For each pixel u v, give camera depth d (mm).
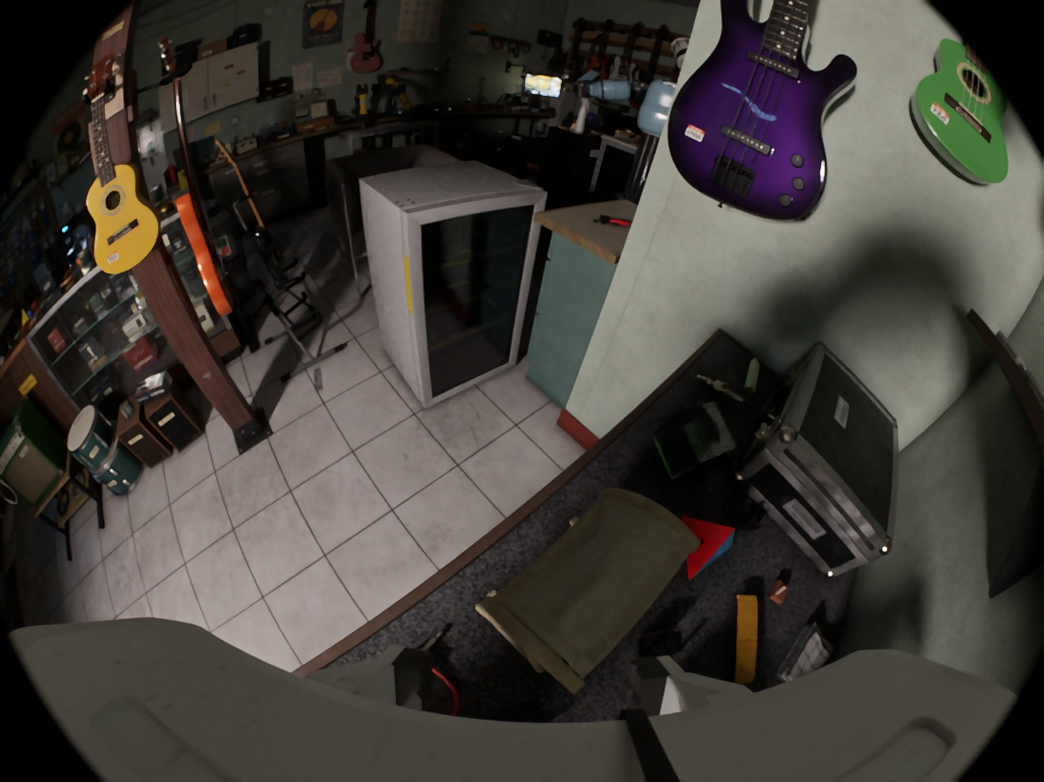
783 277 586
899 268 368
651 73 2721
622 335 1021
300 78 1784
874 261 408
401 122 2433
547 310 1307
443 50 2457
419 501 1210
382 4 1571
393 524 1140
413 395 1490
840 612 362
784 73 259
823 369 510
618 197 2206
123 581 635
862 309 474
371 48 1913
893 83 153
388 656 84
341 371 1509
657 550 259
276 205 2290
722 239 649
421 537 1131
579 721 277
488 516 1219
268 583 901
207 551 887
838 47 189
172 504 935
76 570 488
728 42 288
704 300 766
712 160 465
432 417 1438
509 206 957
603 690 303
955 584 162
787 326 632
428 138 3343
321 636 847
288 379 1432
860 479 361
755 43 258
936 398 386
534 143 1904
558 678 190
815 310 563
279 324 1641
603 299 1086
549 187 2046
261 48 1226
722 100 377
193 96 1017
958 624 116
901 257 354
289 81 1732
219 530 952
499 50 2814
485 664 310
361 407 1410
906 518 361
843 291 493
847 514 345
